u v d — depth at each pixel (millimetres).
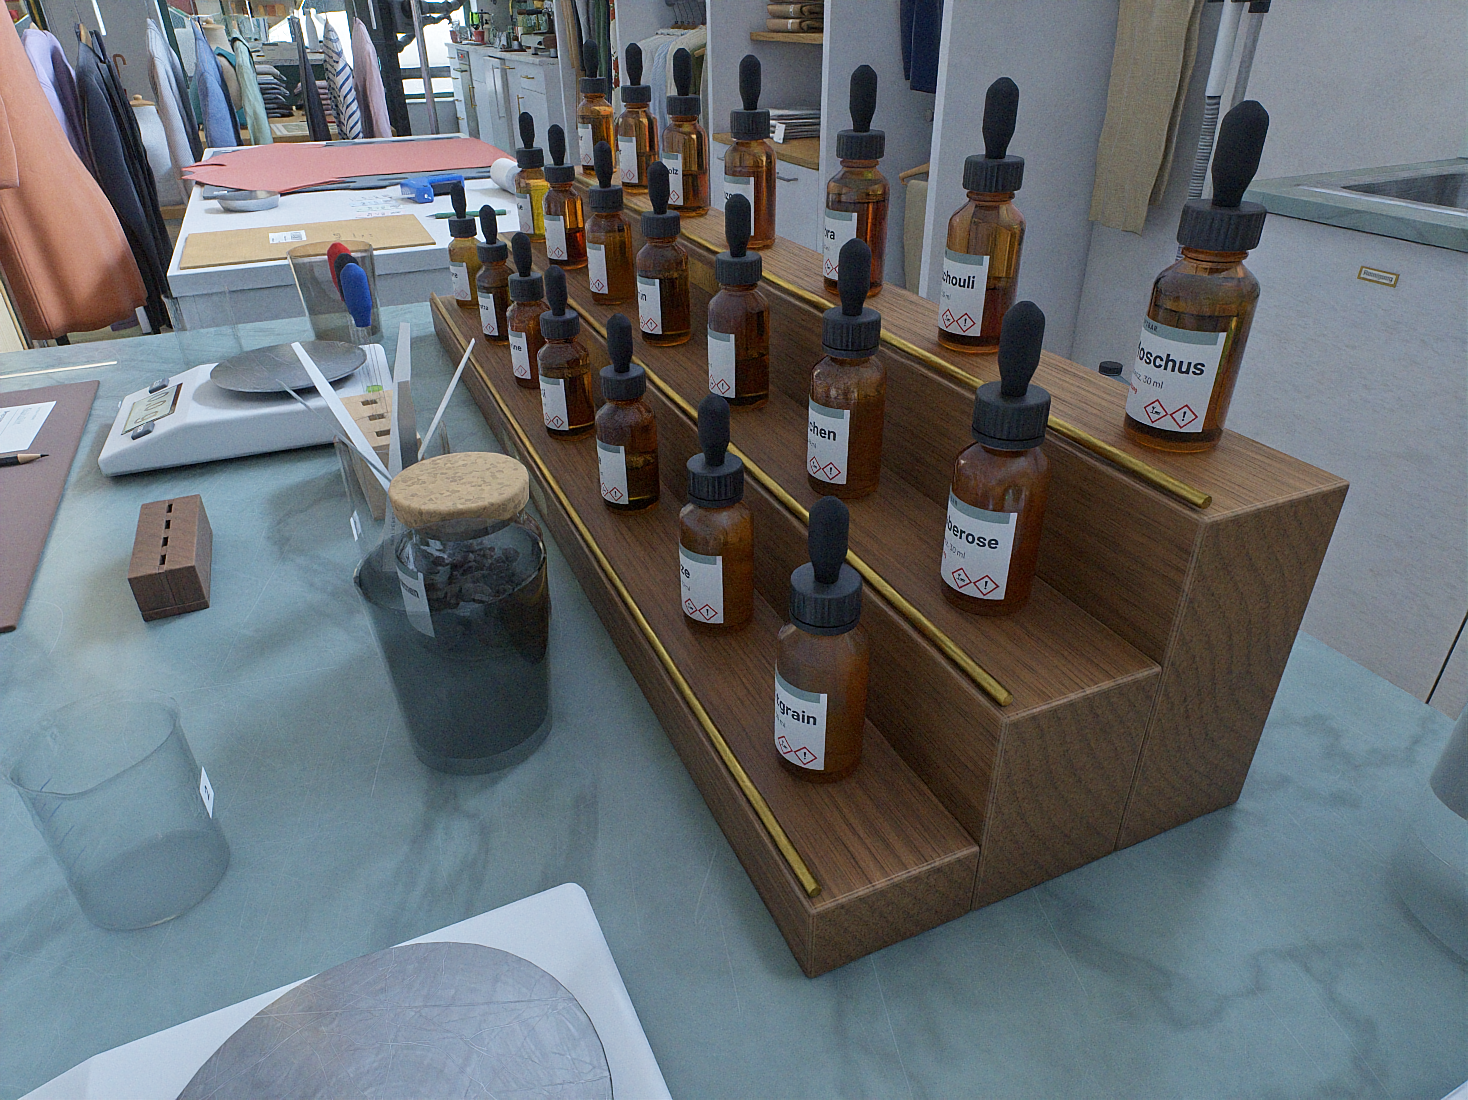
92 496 638
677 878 354
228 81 3890
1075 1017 304
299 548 573
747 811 337
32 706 446
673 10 4418
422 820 381
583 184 833
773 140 3450
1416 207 1429
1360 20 1957
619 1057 257
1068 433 336
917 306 491
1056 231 2688
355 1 10632
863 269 379
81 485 653
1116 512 321
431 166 1972
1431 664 1507
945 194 2487
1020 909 340
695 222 684
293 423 681
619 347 487
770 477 431
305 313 1341
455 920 339
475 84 7411
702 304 626
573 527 519
